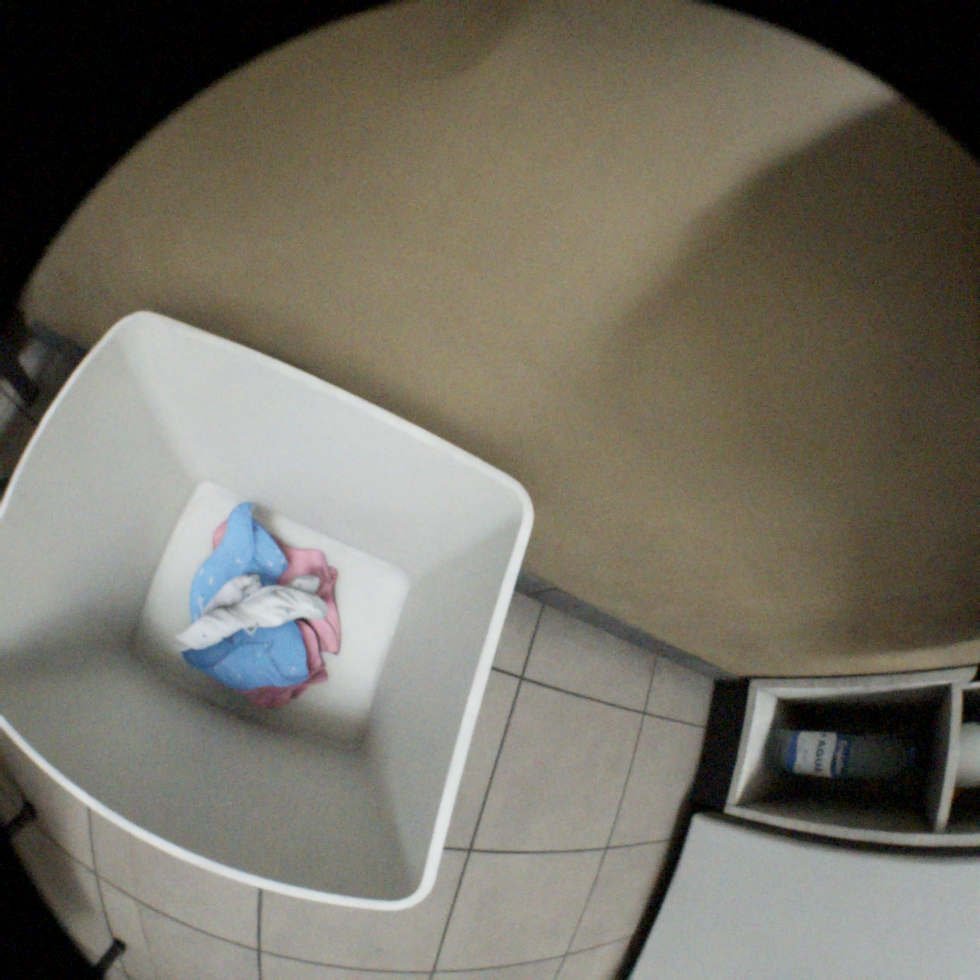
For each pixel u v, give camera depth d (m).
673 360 0.118
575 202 0.068
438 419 0.190
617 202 0.065
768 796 0.568
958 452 0.082
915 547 0.148
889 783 0.535
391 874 0.142
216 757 0.158
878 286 0.052
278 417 0.167
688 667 0.619
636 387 0.137
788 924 0.269
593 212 0.070
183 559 0.233
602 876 0.447
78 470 0.077
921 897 0.135
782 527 0.190
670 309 0.098
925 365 0.064
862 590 0.215
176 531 0.228
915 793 0.454
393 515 0.263
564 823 0.431
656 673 0.580
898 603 0.209
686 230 0.068
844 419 0.107
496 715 0.410
